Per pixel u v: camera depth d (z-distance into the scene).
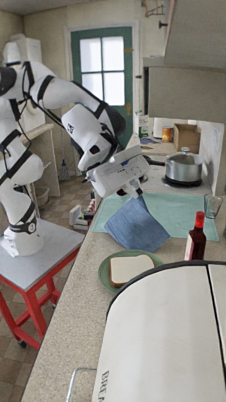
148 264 0.636
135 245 0.709
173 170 1.066
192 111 0.833
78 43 2.507
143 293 0.391
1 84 0.649
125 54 2.562
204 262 0.390
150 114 0.864
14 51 1.762
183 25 0.179
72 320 0.540
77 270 0.664
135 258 0.655
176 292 0.360
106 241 0.761
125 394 0.280
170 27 0.192
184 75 0.753
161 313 0.341
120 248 0.733
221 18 0.137
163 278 0.391
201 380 0.252
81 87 0.689
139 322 0.352
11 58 1.788
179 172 1.054
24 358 1.446
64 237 1.129
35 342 1.299
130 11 2.190
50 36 2.449
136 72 2.686
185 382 0.255
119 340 0.360
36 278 0.926
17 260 1.011
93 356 0.474
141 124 1.748
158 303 0.358
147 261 0.645
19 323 1.399
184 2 0.113
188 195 1.001
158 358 0.291
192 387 0.248
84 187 3.343
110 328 0.414
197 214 0.523
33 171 0.862
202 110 0.824
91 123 0.620
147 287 0.396
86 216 1.208
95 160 0.648
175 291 0.362
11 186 0.865
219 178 0.984
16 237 0.985
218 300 0.330
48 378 0.436
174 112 0.846
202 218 0.523
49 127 2.504
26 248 1.020
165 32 0.636
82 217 2.512
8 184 0.847
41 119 2.459
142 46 2.473
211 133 1.071
